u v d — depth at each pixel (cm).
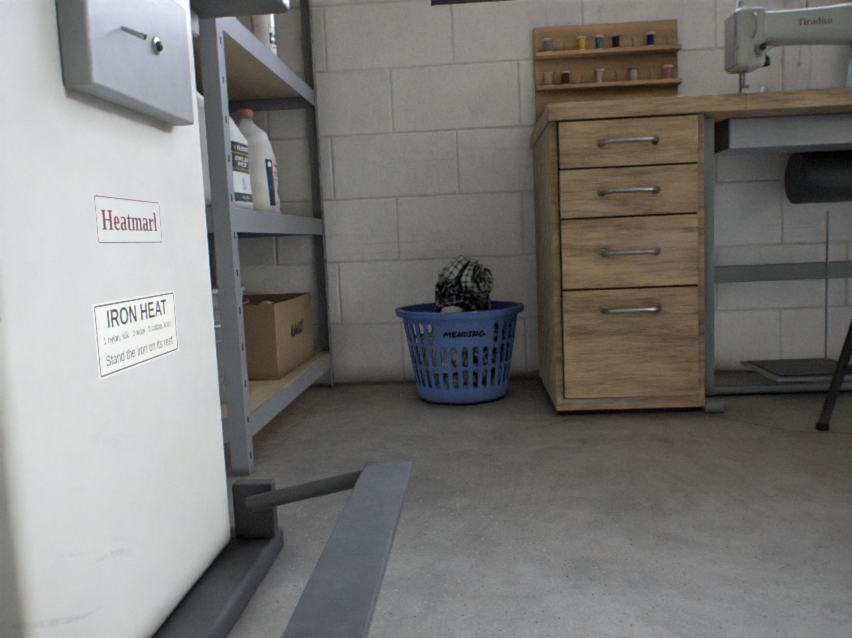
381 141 229.6
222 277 142.8
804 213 224.3
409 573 100.4
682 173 171.7
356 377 238.7
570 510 120.7
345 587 64.4
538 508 122.3
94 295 69.5
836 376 157.7
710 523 112.8
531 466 144.8
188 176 93.7
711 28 219.9
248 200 176.6
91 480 67.7
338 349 238.0
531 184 228.3
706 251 181.1
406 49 226.0
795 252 225.7
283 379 187.2
